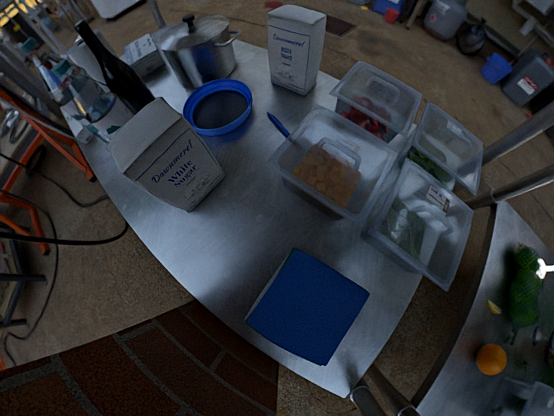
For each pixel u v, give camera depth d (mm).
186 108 429
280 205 373
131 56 471
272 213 368
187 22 355
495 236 348
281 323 277
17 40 1134
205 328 317
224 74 480
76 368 84
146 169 212
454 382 238
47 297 456
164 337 218
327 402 417
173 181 263
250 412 176
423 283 543
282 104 458
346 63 888
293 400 421
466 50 1019
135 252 566
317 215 367
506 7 668
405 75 883
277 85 482
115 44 1080
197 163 284
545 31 483
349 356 279
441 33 1029
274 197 378
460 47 1051
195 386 171
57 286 489
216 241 348
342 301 290
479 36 873
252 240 350
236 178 391
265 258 340
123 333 168
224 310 307
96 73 332
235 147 415
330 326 276
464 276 542
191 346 242
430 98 831
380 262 337
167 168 238
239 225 359
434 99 831
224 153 410
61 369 72
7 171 444
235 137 424
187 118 424
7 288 341
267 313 282
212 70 443
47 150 723
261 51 540
